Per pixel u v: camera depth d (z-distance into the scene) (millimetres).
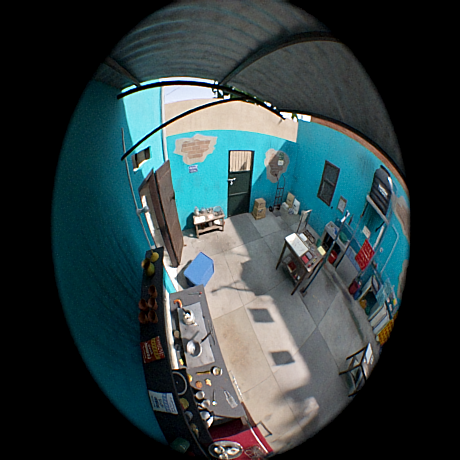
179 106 2890
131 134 649
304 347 1347
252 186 3746
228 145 2803
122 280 456
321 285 2202
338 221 2617
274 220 4001
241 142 2887
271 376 1120
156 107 1376
